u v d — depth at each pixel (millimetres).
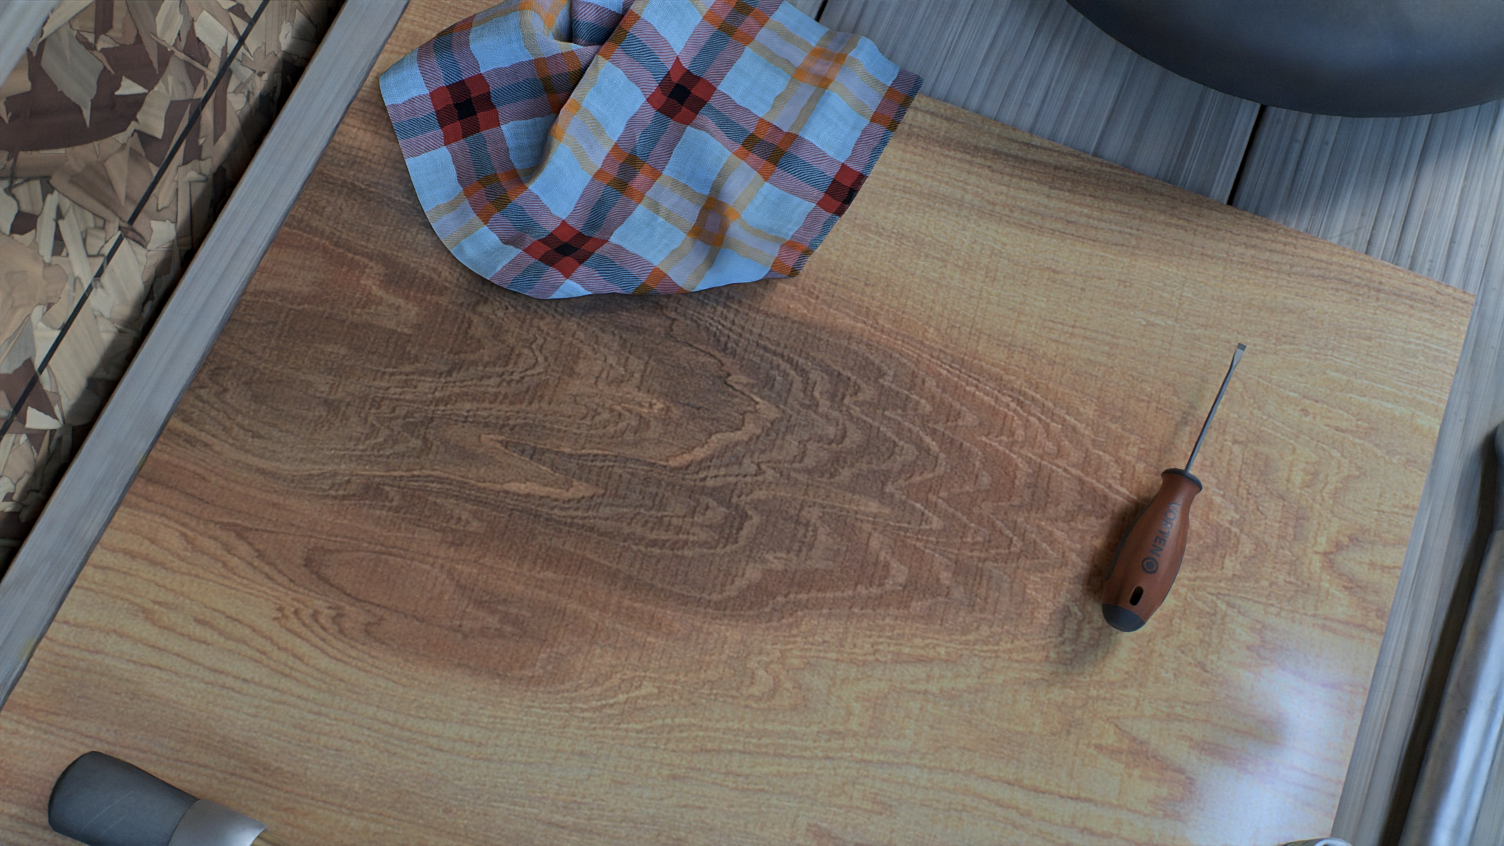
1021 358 689
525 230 701
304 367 678
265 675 632
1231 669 644
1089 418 680
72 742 621
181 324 686
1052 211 715
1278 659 646
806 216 704
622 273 683
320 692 631
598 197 707
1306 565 660
